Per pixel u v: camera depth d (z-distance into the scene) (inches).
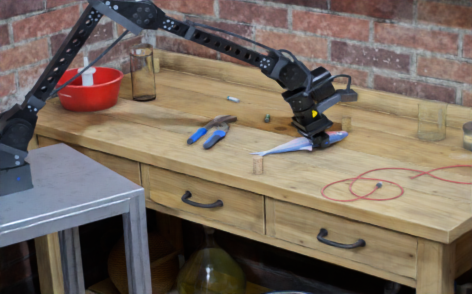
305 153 110.62
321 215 102.70
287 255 138.60
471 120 114.87
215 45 105.36
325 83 108.59
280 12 126.56
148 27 101.39
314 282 137.29
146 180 116.18
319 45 124.78
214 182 109.89
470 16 111.89
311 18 124.21
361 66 122.14
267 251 140.54
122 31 137.52
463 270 101.12
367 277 131.77
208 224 112.62
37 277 136.21
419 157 108.59
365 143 112.69
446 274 97.05
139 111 124.52
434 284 97.10
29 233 97.11
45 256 131.05
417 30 116.31
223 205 110.16
